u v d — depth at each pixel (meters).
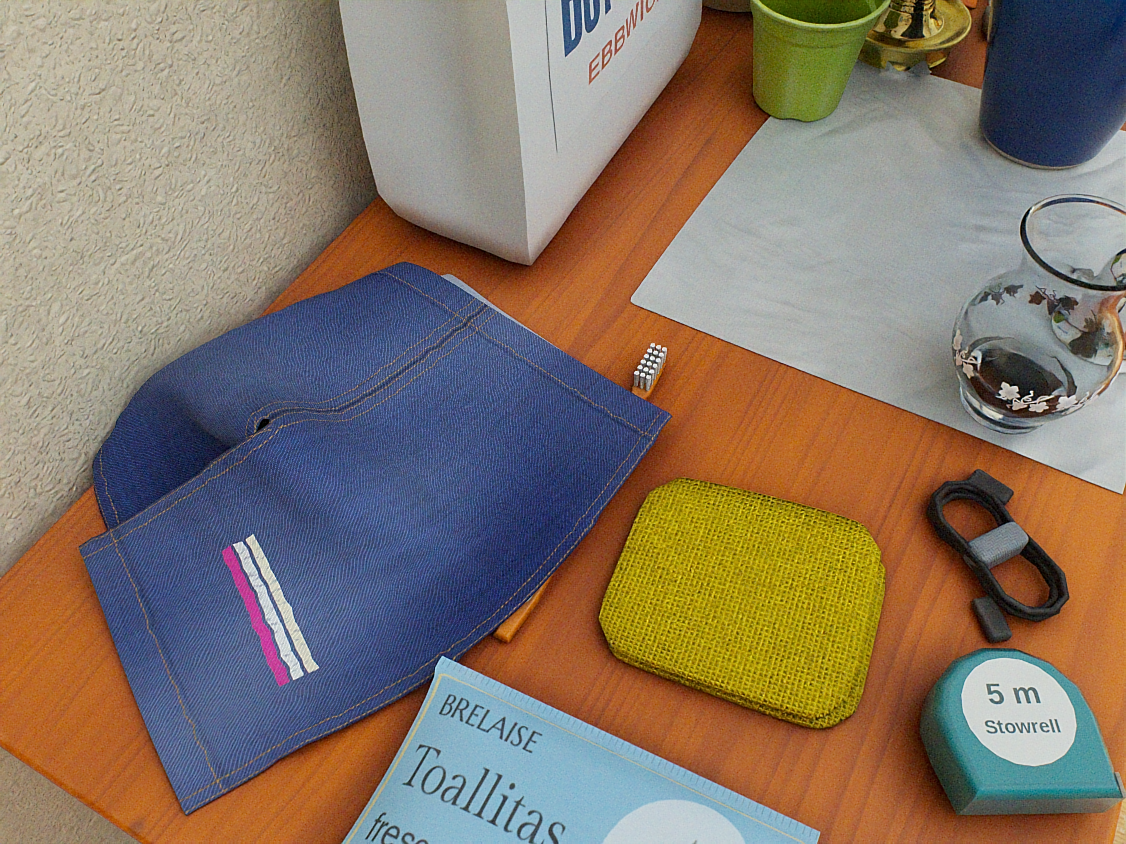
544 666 0.468
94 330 0.517
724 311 0.597
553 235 0.620
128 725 0.454
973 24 0.770
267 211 0.601
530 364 0.572
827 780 0.436
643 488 0.525
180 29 0.490
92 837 0.698
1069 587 0.489
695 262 0.622
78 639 0.479
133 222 0.512
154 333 0.557
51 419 0.515
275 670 0.465
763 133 0.695
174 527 0.487
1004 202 0.650
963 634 0.475
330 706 0.453
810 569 0.480
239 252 0.593
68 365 0.511
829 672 0.451
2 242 0.448
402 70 0.540
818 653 0.456
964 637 0.474
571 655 0.471
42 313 0.483
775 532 0.493
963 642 0.472
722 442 0.542
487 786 0.399
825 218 0.643
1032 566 0.496
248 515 0.479
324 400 0.533
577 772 0.406
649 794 0.403
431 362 0.570
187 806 0.430
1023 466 0.530
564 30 0.521
